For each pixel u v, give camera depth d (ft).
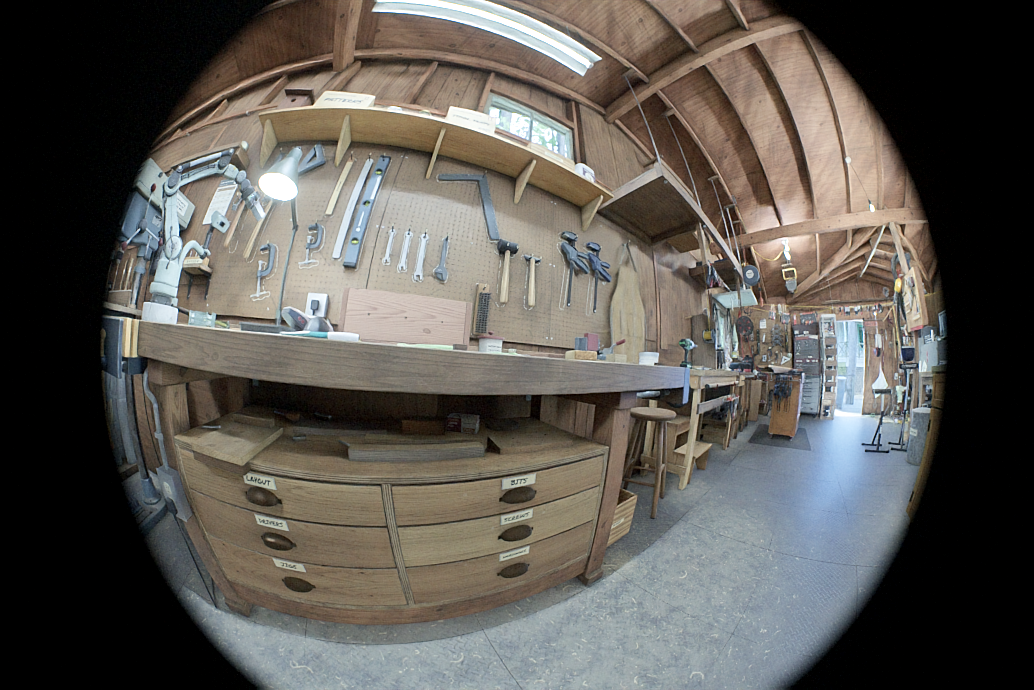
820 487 2.107
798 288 8.304
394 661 0.725
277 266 2.070
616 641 1.168
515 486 1.765
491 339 2.703
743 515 2.747
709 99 3.485
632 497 3.227
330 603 0.847
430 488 1.447
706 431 7.448
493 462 1.826
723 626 0.803
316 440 1.518
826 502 1.548
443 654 0.992
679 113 4.645
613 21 1.946
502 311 3.796
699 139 5.249
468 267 3.544
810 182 3.101
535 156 3.335
